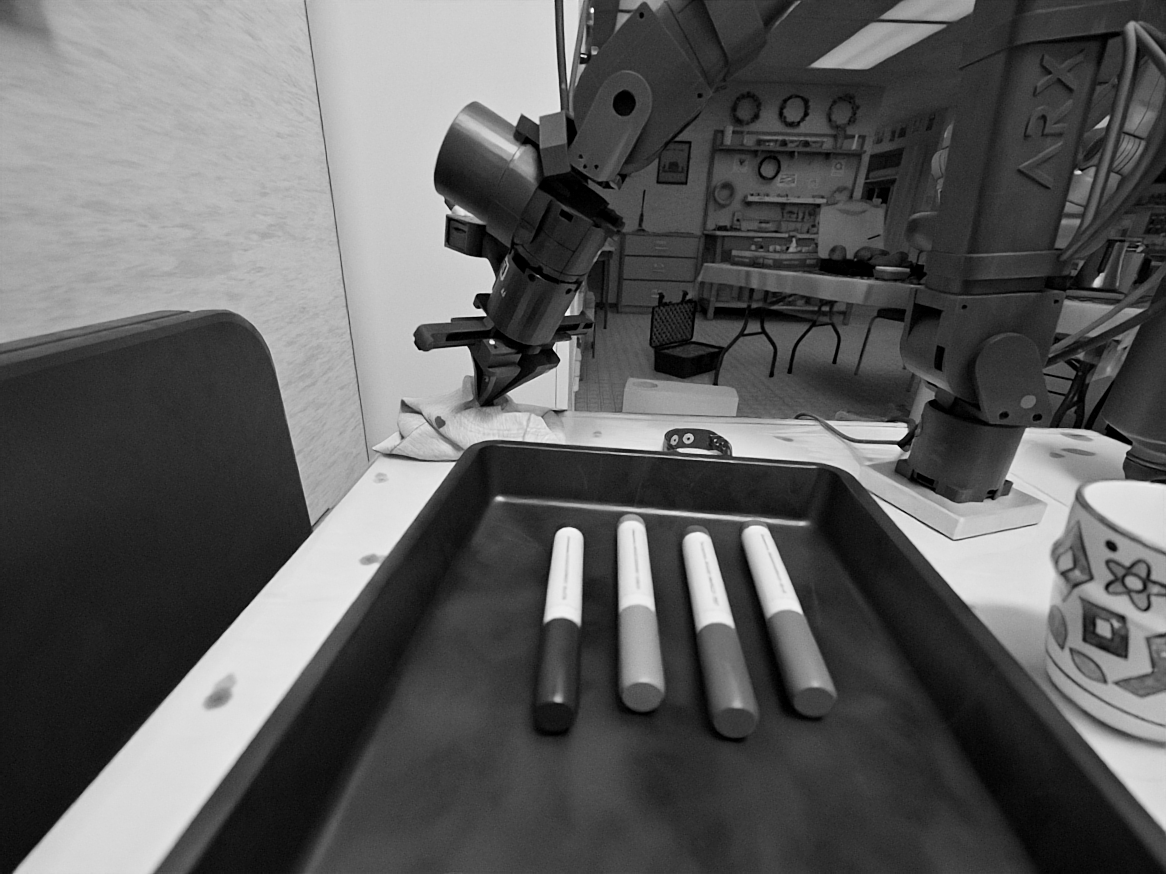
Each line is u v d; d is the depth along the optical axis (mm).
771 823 170
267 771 143
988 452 349
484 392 441
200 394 374
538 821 168
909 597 236
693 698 214
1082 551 210
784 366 3786
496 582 278
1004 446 347
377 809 170
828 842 165
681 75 285
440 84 661
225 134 502
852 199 5617
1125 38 257
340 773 176
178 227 448
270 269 582
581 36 333
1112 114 267
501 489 357
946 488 367
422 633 240
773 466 334
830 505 327
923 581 228
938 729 202
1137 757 208
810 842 165
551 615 231
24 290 326
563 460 347
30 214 328
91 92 365
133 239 404
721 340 4586
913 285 2098
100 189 375
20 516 255
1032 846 159
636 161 303
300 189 637
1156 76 1459
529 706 208
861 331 5240
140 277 411
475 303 393
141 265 412
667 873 156
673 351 3550
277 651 243
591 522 337
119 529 309
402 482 402
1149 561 186
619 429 521
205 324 378
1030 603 293
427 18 634
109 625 303
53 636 271
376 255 743
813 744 196
